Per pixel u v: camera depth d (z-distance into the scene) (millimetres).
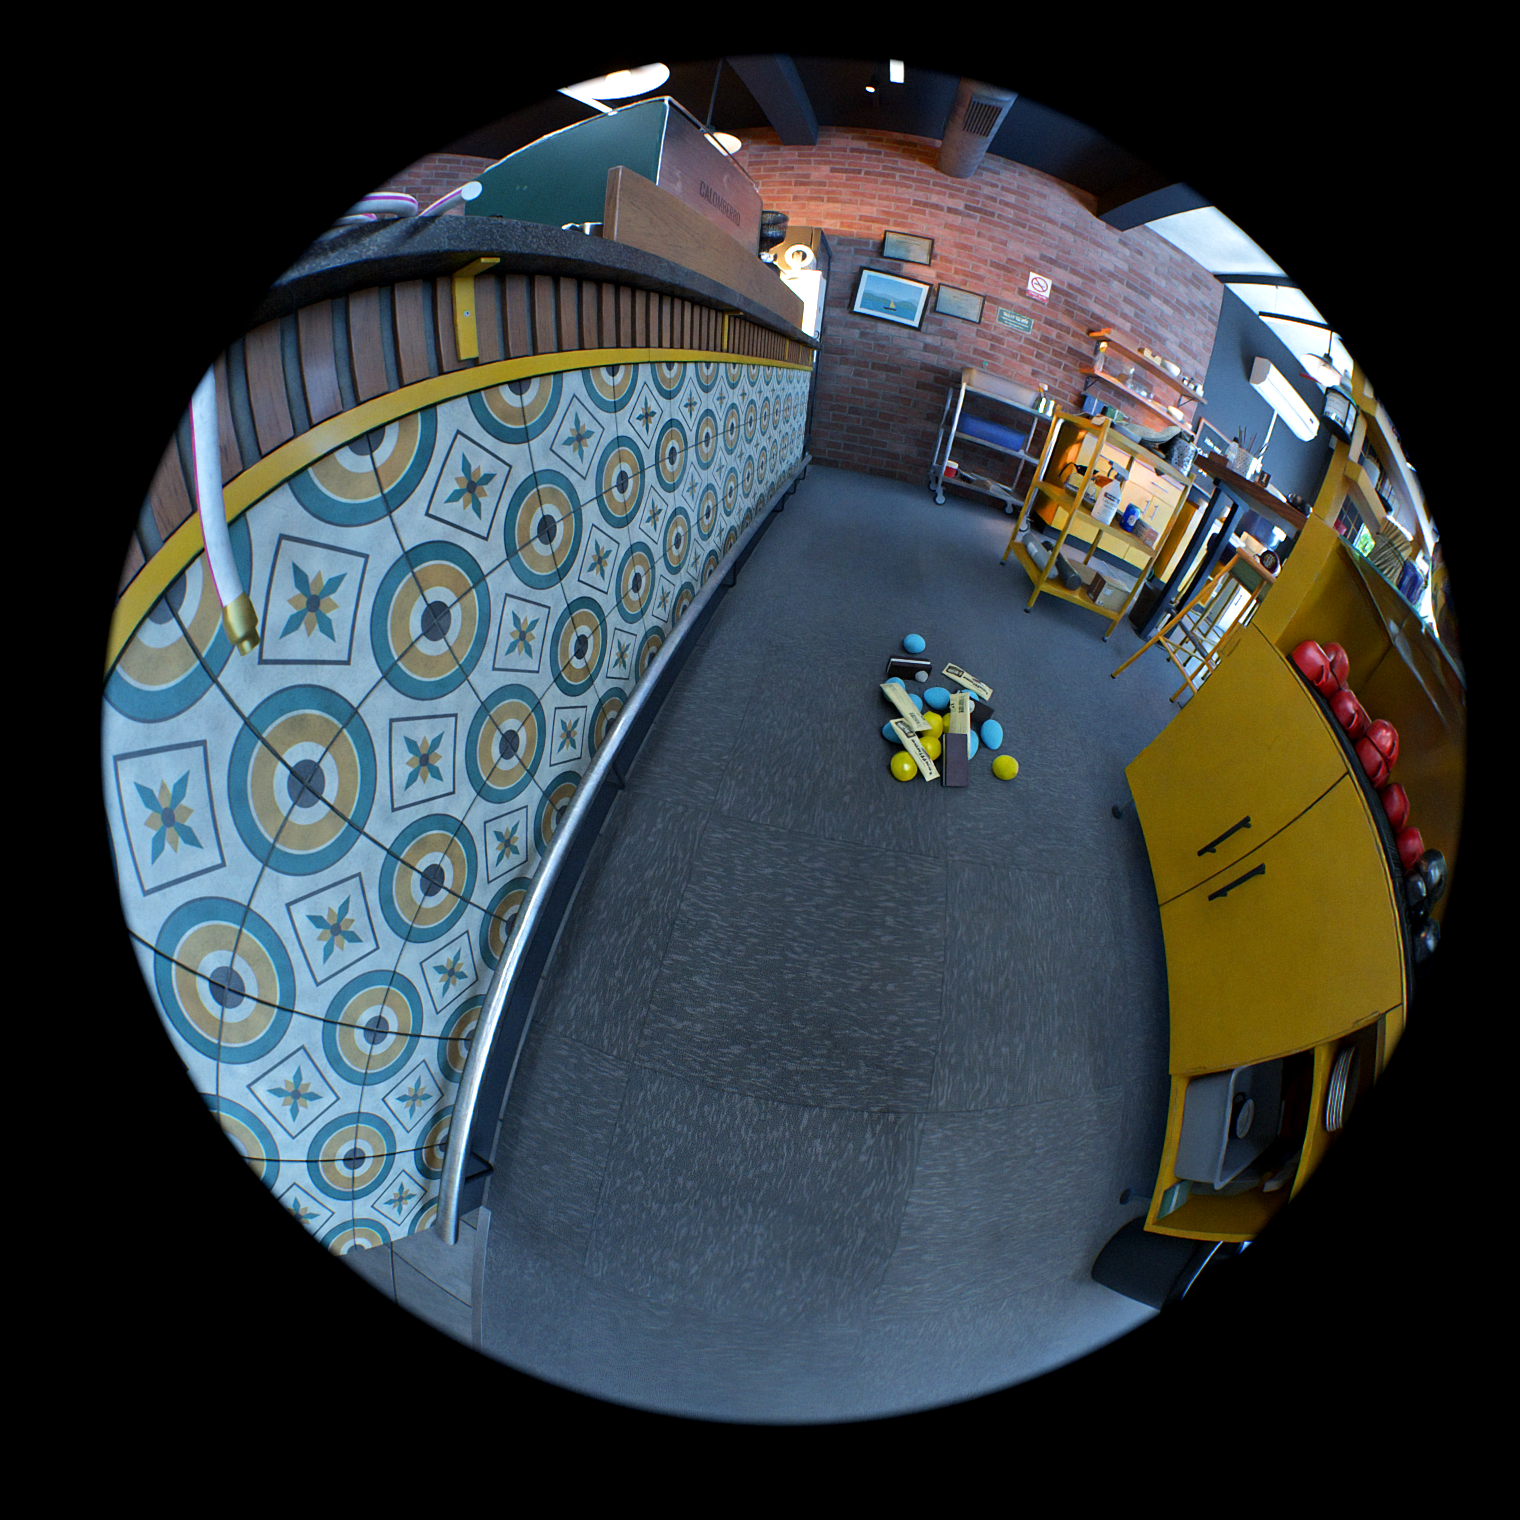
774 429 1320
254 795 105
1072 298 1048
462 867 366
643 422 515
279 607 111
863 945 644
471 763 373
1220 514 1634
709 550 1028
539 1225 228
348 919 193
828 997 583
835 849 760
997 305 1325
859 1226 308
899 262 1258
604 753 604
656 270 267
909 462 2456
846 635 1194
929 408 2093
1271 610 334
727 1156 394
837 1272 238
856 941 648
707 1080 478
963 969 616
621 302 304
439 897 325
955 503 2390
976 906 695
